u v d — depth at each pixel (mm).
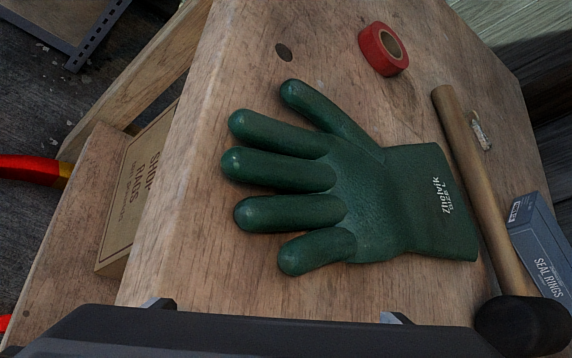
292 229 301
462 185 525
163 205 278
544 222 562
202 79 340
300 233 320
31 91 1176
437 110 552
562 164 856
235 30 363
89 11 1274
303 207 302
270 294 282
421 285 391
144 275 250
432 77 596
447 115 534
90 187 918
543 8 1066
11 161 1005
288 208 292
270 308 277
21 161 1018
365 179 352
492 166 613
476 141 610
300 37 422
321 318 301
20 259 1003
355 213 333
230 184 296
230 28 360
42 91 1197
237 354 86
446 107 538
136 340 89
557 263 538
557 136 891
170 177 292
